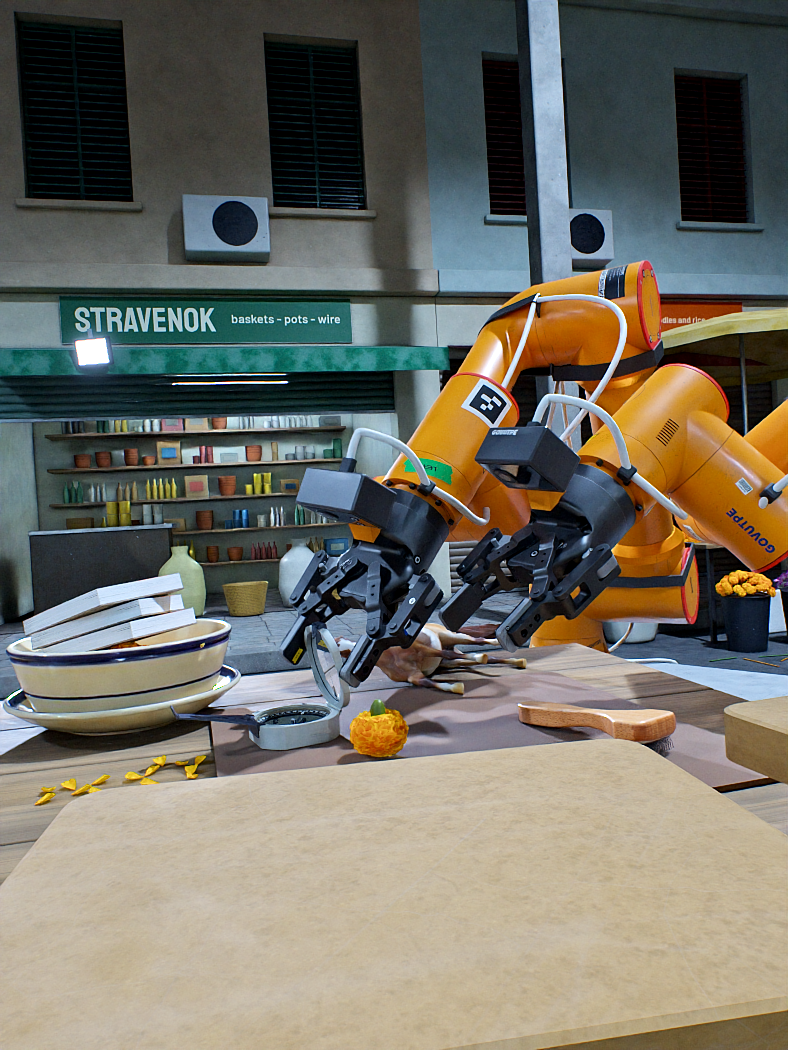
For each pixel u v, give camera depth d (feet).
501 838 0.651
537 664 2.795
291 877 0.601
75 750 2.022
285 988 0.458
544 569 1.865
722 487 2.074
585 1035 0.405
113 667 2.024
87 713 1.996
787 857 0.587
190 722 2.245
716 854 0.599
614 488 1.979
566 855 0.612
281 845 0.662
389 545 2.107
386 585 2.045
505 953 0.481
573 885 0.563
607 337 3.216
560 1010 0.424
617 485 1.984
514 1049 0.399
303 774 0.845
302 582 2.207
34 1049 0.416
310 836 0.677
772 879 0.555
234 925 0.534
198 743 2.021
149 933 0.530
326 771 0.851
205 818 0.733
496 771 0.819
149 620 2.215
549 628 3.946
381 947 0.496
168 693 2.122
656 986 0.440
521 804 0.723
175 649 2.102
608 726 1.729
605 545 1.836
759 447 2.390
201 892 0.585
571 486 1.989
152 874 0.620
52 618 2.208
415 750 1.809
